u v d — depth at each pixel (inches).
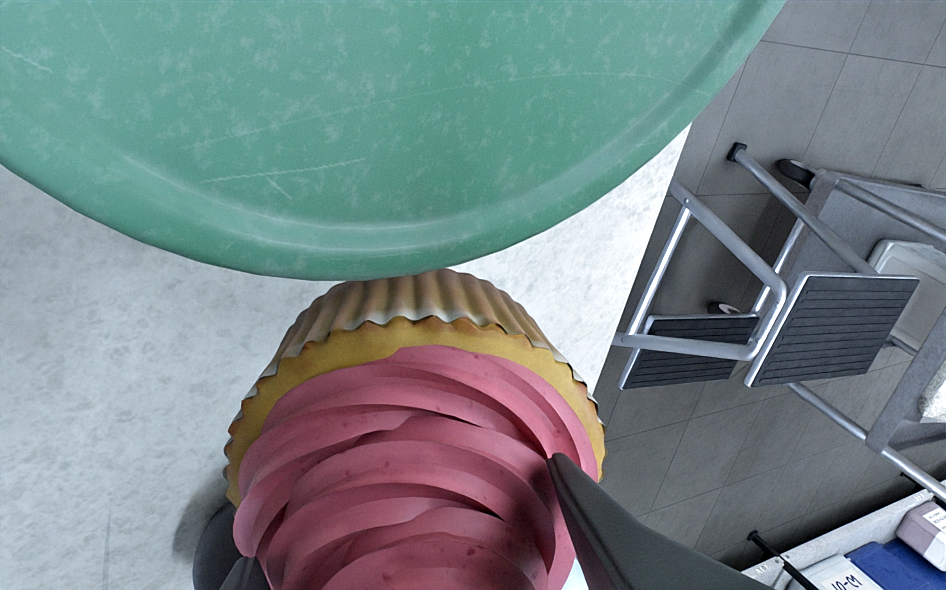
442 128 4.16
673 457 93.18
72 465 7.90
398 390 5.15
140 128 3.34
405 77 3.89
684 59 4.87
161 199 3.47
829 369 58.63
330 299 6.11
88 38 3.07
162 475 8.55
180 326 7.80
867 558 125.83
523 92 4.33
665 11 4.60
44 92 3.08
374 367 5.17
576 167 4.81
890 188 75.62
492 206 4.60
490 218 4.59
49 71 3.05
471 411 5.23
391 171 4.11
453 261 4.55
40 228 6.65
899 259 79.05
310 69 3.61
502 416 5.35
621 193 10.34
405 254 4.33
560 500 4.99
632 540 4.03
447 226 4.46
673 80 4.91
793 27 67.77
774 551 114.94
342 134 3.86
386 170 4.09
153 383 7.95
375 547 4.82
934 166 93.36
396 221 4.29
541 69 4.32
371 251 4.20
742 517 112.84
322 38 3.57
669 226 71.74
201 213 3.61
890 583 122.11
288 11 3.43
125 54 3.17
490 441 5.13
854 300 55.23
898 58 78.55
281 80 3.56
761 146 73.40
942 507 138.81
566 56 4.37
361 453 4.95
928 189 82.71
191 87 3.37
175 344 7.87
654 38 4.66
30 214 6.55
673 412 88.15
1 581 8.10
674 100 4.95
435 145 4.18
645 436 87.37
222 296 7.89
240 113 3.54
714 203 73.72
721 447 98.66
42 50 3.01
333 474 4.99
